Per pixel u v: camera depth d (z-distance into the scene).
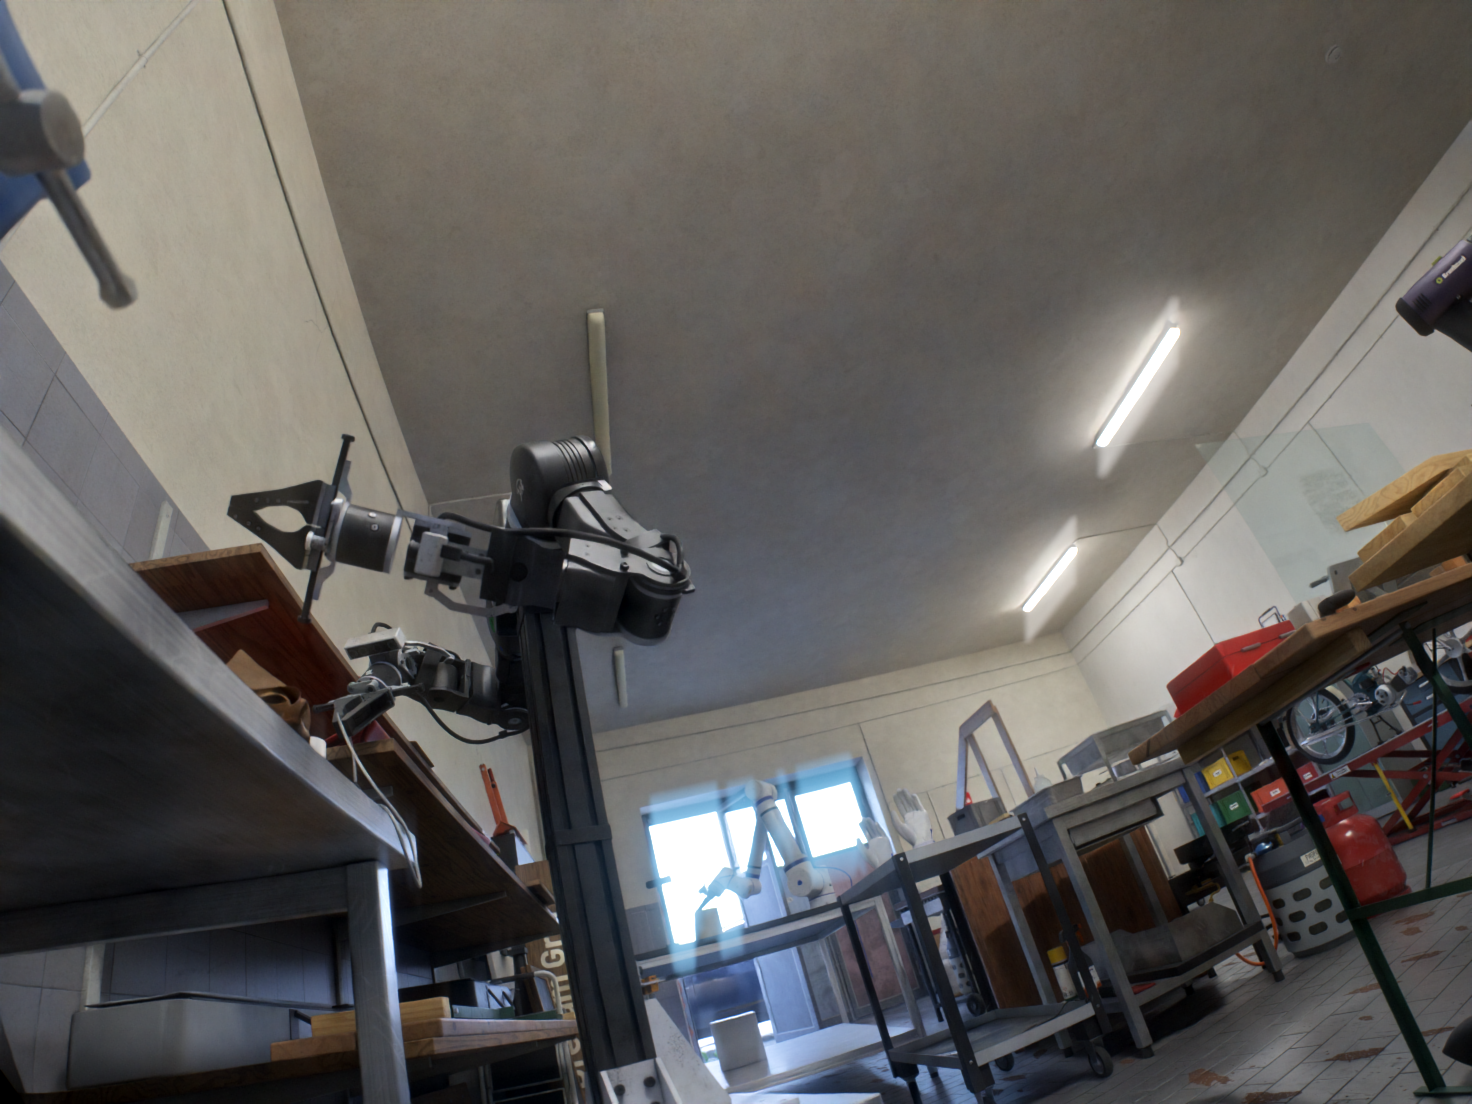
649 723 8.454
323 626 2.267
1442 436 4.624
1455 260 0.740
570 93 2.756
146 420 1.302
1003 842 2.543
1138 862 2.733
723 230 3.520
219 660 0.441
